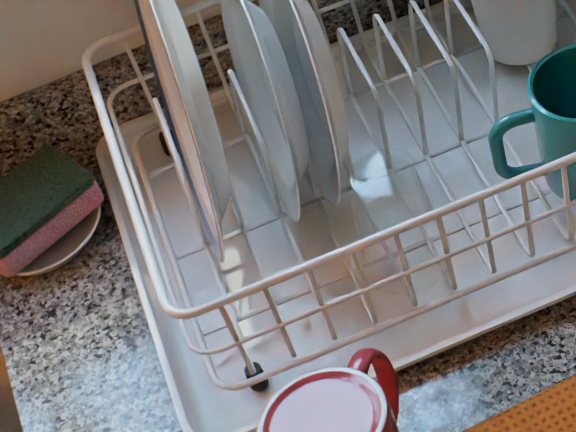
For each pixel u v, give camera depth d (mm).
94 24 1079
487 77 1132
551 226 1015
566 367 932
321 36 929
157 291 861
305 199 1065
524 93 1113
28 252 1028
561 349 942
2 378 1104
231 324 871
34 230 1023
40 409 963
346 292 997
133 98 1119
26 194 1044
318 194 1028
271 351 970
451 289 987
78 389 971
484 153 1074
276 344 973
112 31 1091
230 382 956
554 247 1001
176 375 955
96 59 1101
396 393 899
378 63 1160
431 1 1191
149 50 1041
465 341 942
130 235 1048
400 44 1173
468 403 922
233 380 957
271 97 1029
